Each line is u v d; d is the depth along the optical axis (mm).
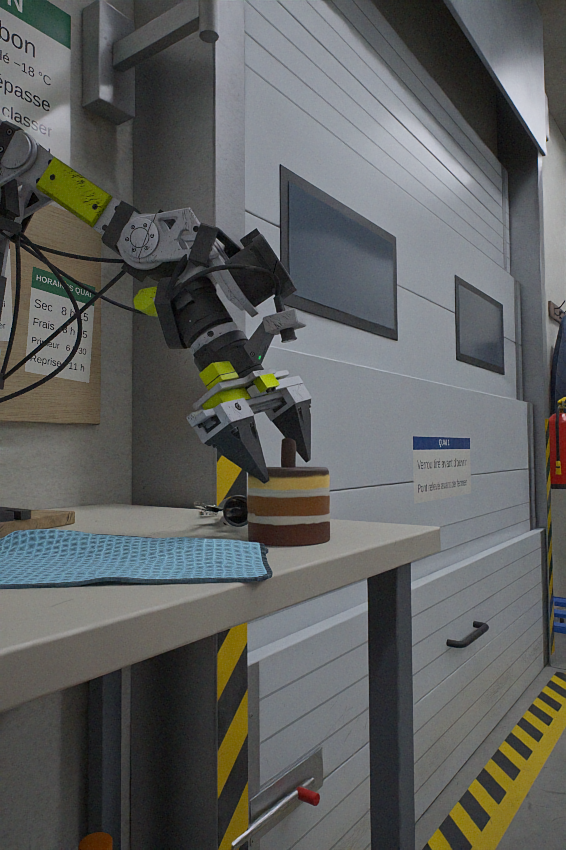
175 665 1060
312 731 1259
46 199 737
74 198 653
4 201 697
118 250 656
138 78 1166
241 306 663
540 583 2795
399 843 691
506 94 2468
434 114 2286
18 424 965
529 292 3008
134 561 499
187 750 1037
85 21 1079
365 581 1555
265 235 1334
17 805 945
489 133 3031
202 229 619
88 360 1056
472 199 2611
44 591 411
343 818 1346
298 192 1435
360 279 1669
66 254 738
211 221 1043
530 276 3007
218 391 581
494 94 3121
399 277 1884
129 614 354
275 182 1370
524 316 3018
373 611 719
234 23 1094
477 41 2163
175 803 1050
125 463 1135
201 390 1044
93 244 1072
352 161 1664
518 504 2706
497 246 2884
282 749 1174
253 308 634
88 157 1089
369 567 587
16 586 419
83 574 448
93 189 649
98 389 1072
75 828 1026
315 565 511
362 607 1483
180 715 1049
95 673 332
